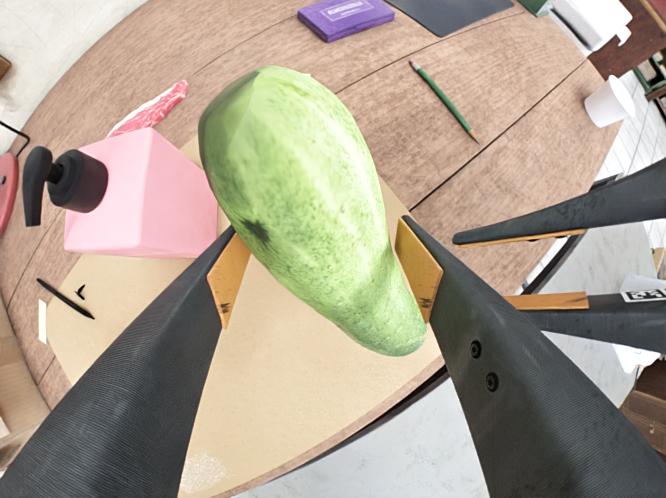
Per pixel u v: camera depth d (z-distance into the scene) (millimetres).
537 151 264
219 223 254
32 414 200
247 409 247
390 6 271
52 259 251
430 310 67
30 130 259
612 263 305
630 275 298
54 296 248
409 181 259
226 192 55
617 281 304
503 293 256
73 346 246
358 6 252
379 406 250
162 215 153
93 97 261
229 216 64
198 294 55
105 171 118
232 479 242
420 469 289
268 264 74
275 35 266
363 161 62
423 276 71
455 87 265
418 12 268
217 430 245
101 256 251
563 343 298
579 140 267
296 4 269
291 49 265
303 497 285
